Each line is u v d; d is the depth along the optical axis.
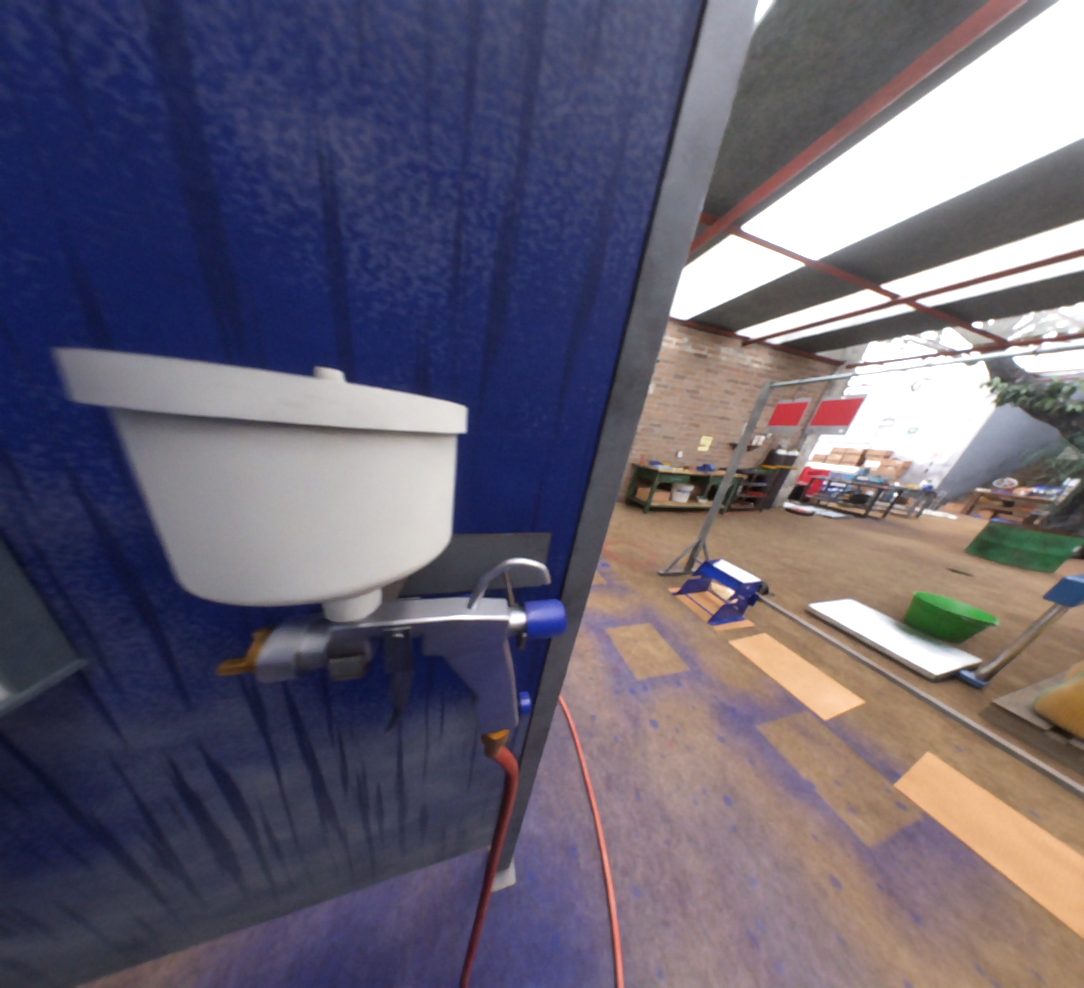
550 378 0.217
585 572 0.307
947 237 1.725
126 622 0.208
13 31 0.111
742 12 0.160
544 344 0.206
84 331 0.146
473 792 0.439
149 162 0.131
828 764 0.868
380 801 0.384
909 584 2.277
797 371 4.072
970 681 1.243
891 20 0.896
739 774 0.818
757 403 1.629
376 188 0.153
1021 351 0.850
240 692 0.258
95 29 0.115
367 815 0.389
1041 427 7.629
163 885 0.337
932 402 7.554
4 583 0.170
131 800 0.275
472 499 0.241
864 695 1.141
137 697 0.234
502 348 0.200
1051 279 1.992
